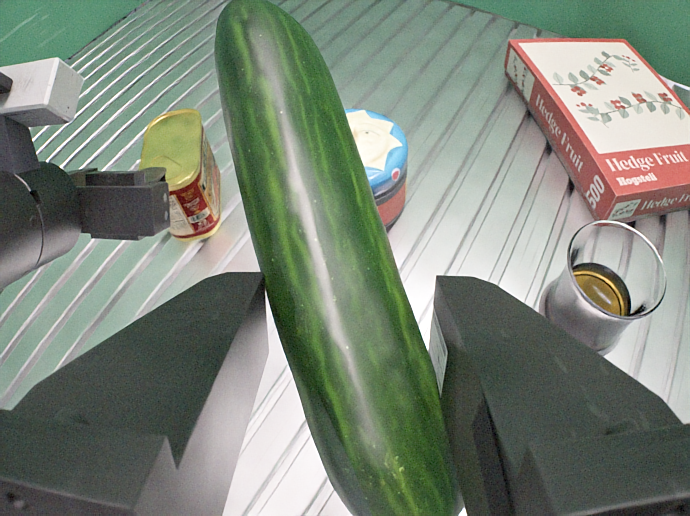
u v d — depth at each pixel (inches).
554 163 18.39
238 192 18.46
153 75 24.10
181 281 16.25
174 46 25.77
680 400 12.33
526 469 2.01
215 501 2.79
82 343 15.30
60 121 7.39
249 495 12.02
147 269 16.63
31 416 2.05
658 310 14.26
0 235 6.46
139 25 28.35
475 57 22.94
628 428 2.09
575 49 19.91
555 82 18.33
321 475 12.30
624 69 19.01
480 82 22.40
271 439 12.97
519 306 4.10
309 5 27.25
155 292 16.10
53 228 8.05
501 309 4.04
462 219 17.02
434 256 16.20
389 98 21.20
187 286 16.11
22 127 7.41
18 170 7.55
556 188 17.62
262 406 13.76
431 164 18.74
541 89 18.50
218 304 4.06
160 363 3.12
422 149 19.17
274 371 14.19
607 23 21.82
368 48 23.79
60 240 8.43
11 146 7.21
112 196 8.90
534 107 19.57
